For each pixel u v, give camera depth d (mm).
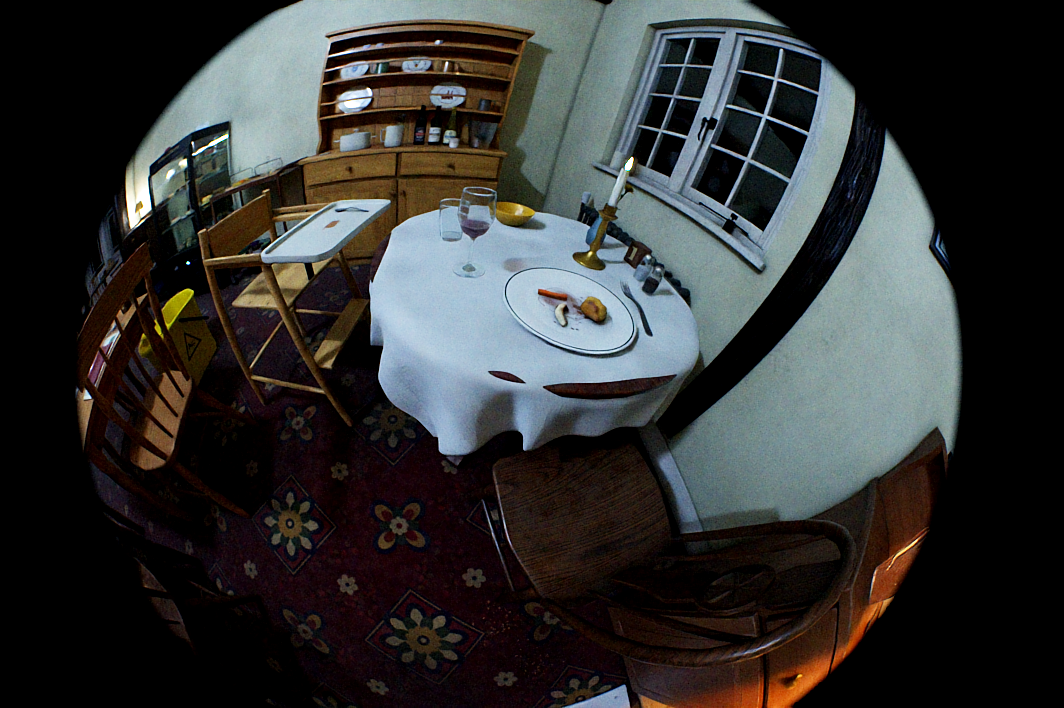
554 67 1084
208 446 659
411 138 1372
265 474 725
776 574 161
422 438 1031
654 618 222
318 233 533
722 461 791
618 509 551
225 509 545
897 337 170
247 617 288
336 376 1110
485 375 378
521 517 508
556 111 1423
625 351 470
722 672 164
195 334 752
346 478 842
